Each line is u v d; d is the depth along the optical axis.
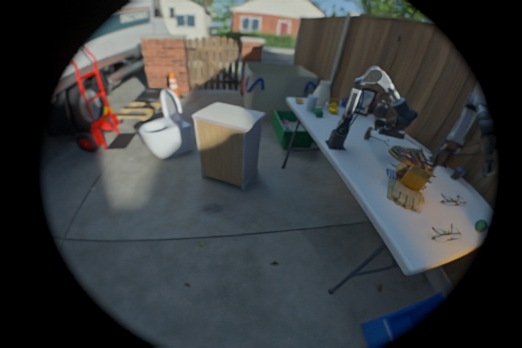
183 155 2.005
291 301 1.021
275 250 1.271
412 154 0.919
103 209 1.356
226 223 1.401
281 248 1.287
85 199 1.401
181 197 1.551
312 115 1.348
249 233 1.357
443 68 1.032
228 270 1.132
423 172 0.740
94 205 1.371
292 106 1.487
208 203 1.532
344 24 1.954
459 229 0.631
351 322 0.941
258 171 1.918
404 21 1.239
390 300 1.043
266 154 2.175
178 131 1.820
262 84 2.465
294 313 0.970
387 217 0.658
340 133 0.927
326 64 2.487
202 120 1.340
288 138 2.150
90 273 0.970
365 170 0.875
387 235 0.604
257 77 2.413
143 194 1.528
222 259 1.184
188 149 2.061
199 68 3.382
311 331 0.899
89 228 1.210
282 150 2.276
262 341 0.845
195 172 1.812
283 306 0.996
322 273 1.169
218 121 1.300
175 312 0.906
